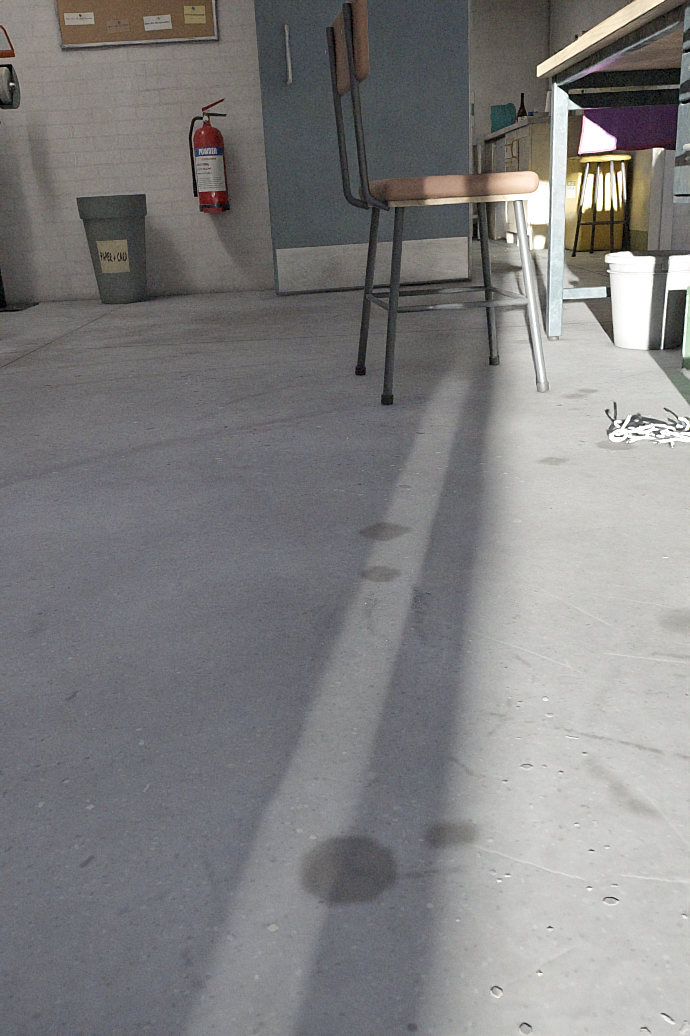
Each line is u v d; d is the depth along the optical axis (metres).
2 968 0.564
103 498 1.471
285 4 4.009
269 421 1.923
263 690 0.868
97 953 0.571
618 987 0.527
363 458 1.616
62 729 0.821
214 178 4.400
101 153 4.514
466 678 0.870
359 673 0.890
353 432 1.797
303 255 4.370
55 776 0.753
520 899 0.597
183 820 0.691
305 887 0.617
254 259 4.689
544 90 8.383
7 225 4.627
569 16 7.503
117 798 0.721
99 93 4.423
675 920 0.573
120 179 4.556
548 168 6.557
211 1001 0.533
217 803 0.708
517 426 1.776
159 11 4.294
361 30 1.775
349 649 0.938
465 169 4.447
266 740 0.788
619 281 2.485
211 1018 0.522
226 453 1.696
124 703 0.859
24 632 1.015
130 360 2.786
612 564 1.112
